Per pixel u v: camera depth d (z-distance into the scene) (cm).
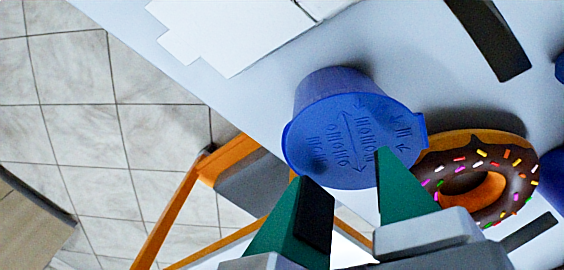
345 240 43.0
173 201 88.0
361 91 13.2
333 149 14.4
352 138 14.1
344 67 19.9
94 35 104.7
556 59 18.9
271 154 89.2
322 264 11.6
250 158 95.7
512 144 19.1
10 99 118.1
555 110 20.7
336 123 13.8
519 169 19.3
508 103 20.8
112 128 123.0
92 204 143.4
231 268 10.4
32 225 125.4
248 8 16.4
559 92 20.0
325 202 13.5
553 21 17.6
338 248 43.9
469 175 23.8
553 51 18.6
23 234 119.2
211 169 104.3
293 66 20.4
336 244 43.5
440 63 19.8
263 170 91.8
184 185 96.3
